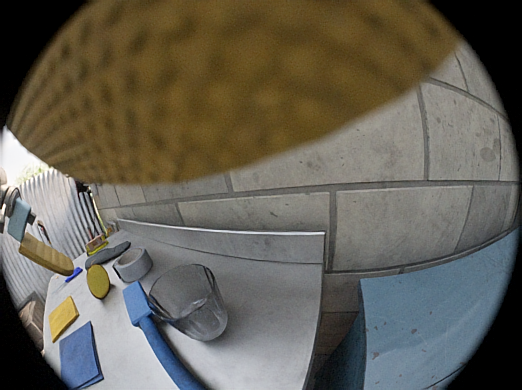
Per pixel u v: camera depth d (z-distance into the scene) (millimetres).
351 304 315
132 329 134
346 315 337
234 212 329
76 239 817
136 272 264
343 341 174
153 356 99
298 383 74
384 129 167
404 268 225
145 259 300
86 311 125
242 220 329
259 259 298
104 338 91
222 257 329
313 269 242
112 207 739
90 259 299
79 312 111
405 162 168
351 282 290
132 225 527
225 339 143
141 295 179
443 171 129
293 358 106
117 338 105
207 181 327
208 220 369
